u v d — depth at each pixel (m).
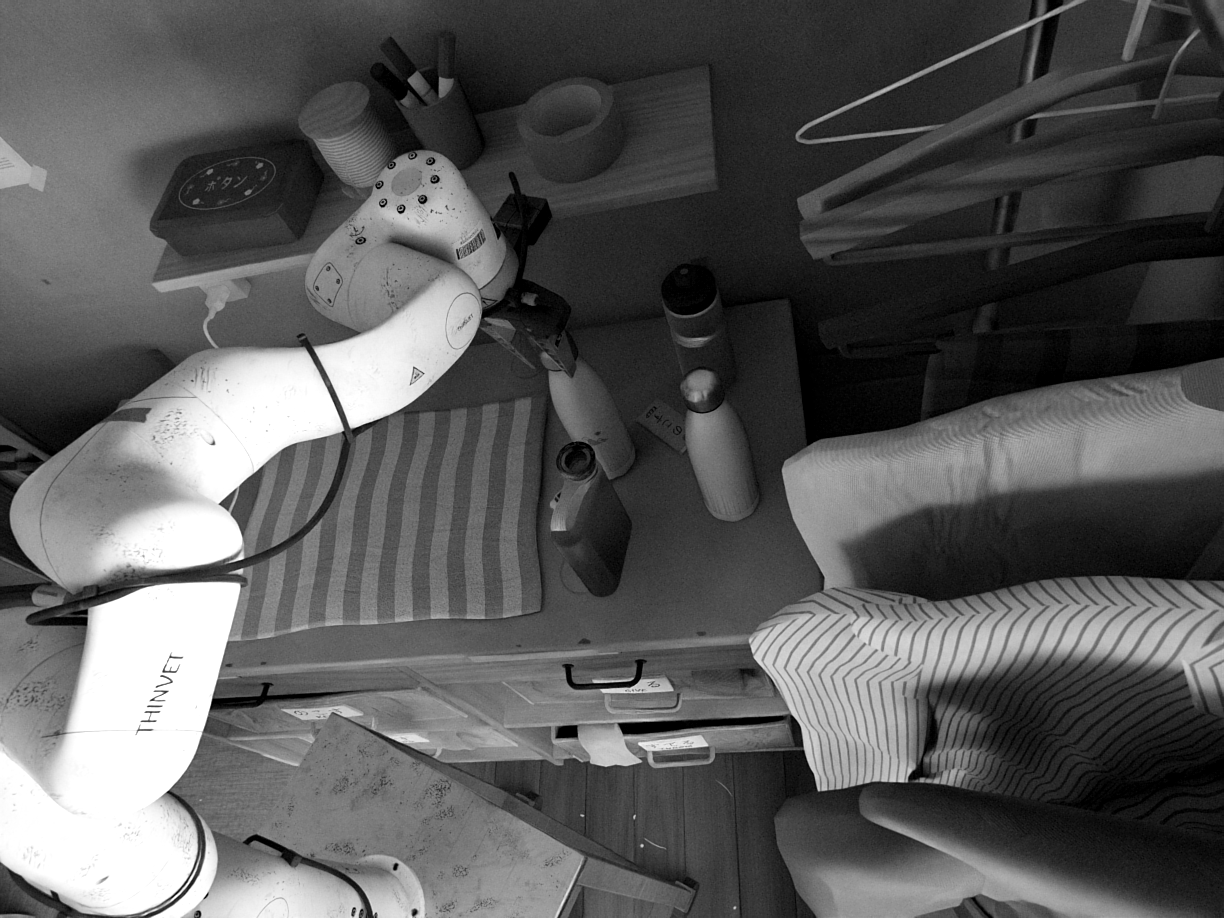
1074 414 0.406
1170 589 0.364
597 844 1.462
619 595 1.032
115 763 0.459
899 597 0.442
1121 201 1.075
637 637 1.000
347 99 0.887
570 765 1.746
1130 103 0.603
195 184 0.953
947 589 0.600
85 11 0.872
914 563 0.550
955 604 0.419
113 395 1.490
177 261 0.973
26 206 1.106
